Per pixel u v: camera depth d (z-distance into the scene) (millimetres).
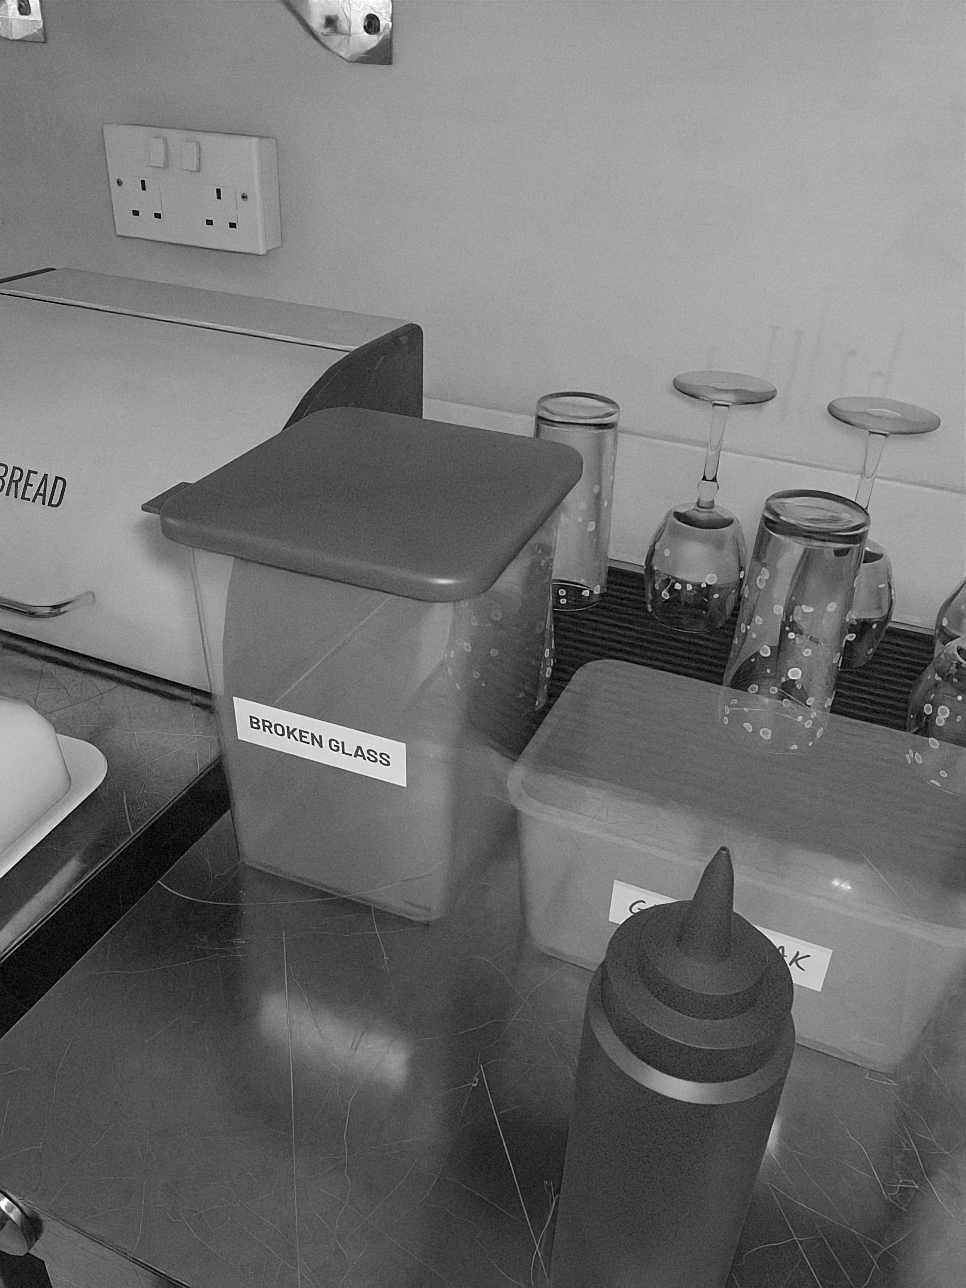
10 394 701
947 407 711
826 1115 423
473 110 746
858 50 638
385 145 783
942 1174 403
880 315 701
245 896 514
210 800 613
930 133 643
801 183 684
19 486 678
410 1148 404
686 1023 254
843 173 672
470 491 456
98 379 693
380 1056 439
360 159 796
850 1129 418
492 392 841
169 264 908
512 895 522
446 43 732
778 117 672
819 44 645
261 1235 373
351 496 446
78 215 923
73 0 831
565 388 815
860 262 691
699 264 733
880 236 680
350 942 492
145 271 922
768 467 771
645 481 815
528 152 744
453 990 470
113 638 670
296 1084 426
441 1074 432
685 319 754
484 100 740
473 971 480
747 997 255
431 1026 453
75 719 635
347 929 499
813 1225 384
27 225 950
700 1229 282
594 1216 295
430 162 776
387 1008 460
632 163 720
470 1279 363
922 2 615
